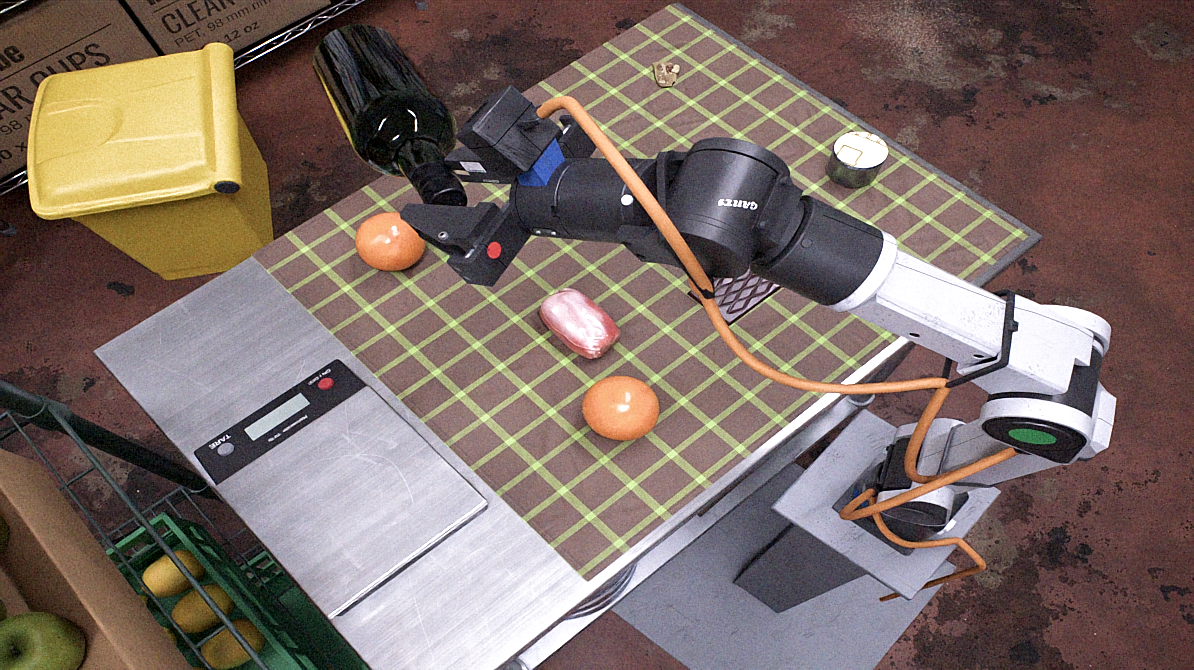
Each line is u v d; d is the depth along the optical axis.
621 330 1.020
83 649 0.766
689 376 0.992
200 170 1.681
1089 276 1.994
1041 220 2.063
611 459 0.951
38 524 0.744
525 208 0.548
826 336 1.010
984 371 0.524
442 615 0.884
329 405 0.949
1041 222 2.061
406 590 0.896
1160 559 1.711
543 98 1.179
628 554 0.906
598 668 1.650
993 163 2.140
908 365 1.908
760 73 1.188
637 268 1.057
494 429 0.970
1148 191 2.091
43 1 1.782
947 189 1.096
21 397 0.856
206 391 1.002
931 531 0.860
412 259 1.026
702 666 1.635
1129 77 2.248
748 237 0.473
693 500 0.930
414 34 2.382
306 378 0.986
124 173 1.673
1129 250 2.021
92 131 1.741
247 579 1.163
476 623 0.880
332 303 1.047
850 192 1.098
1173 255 2.012
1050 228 2.053
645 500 0.930
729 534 1.743
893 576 0.913
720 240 0.463
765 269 0.500
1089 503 1.764
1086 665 1.630
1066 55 2.286
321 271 1.067
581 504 0.930
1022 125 2.189
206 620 1.105
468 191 1.114
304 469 0.903
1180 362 1.894
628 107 1.168
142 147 1.697
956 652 1.646
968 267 1.045
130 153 1.692
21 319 2.019
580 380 0.994
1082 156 2.142
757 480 1.592
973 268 1.044
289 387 1.001
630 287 1.046
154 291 2.043
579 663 1.655
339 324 1.034
